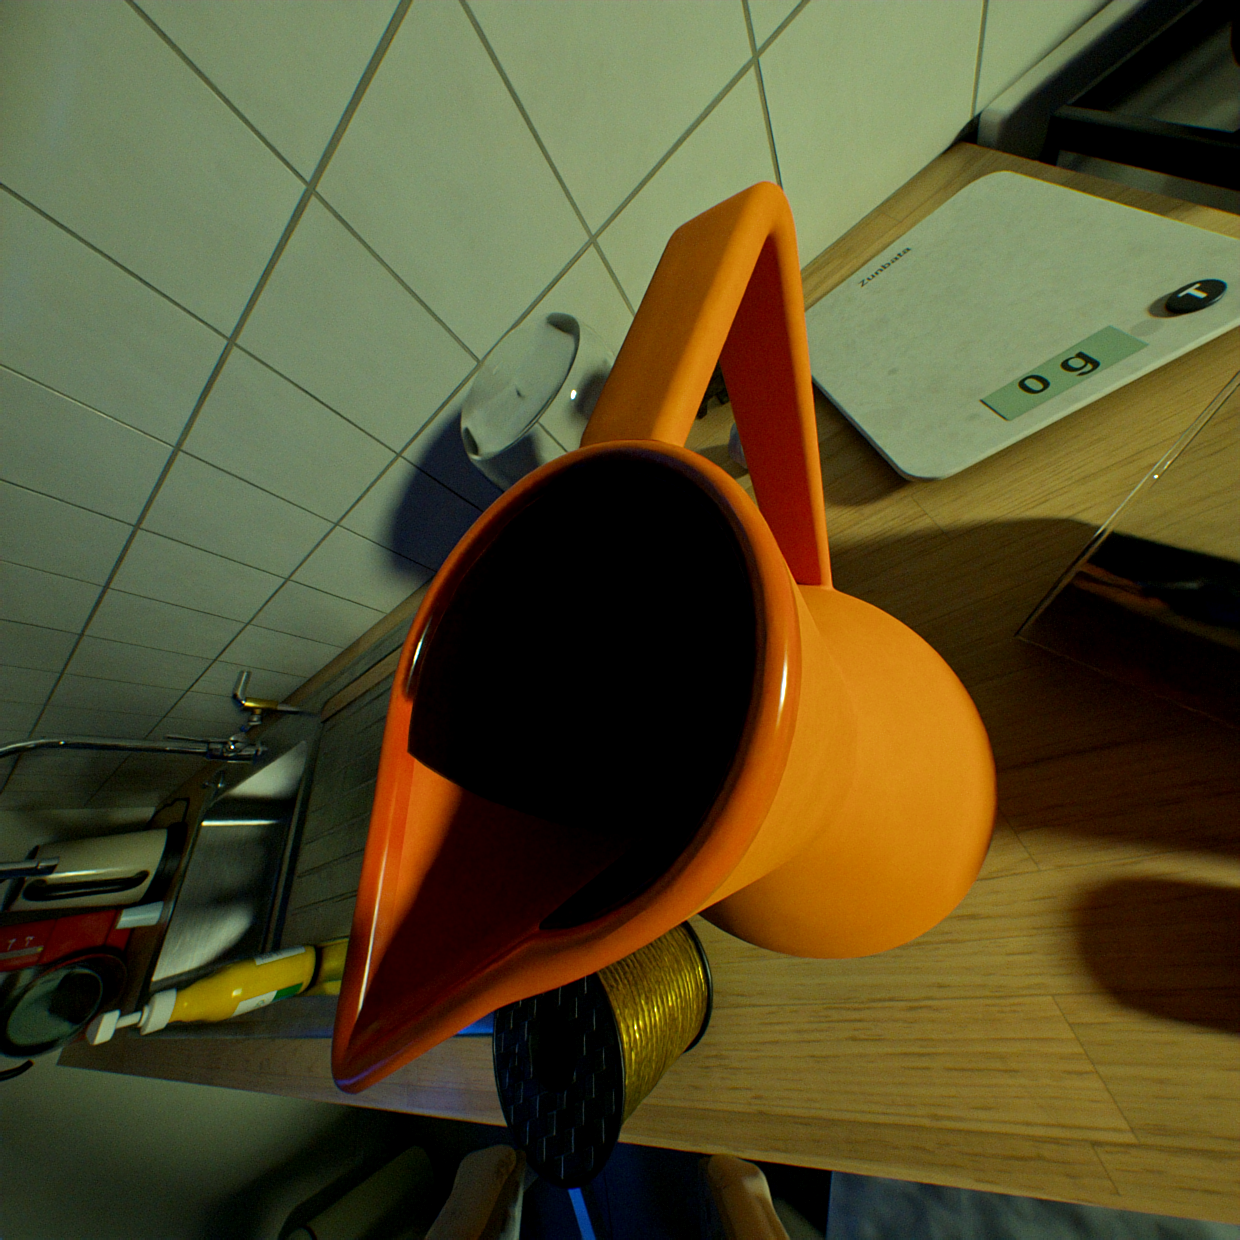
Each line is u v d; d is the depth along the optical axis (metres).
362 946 0.062
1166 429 0.197
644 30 0.251
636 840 0.107
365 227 0.297
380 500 0.496
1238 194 0.243
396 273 0.322
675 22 0.251
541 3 0.236
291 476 0.446
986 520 0.228
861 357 0.291
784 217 0.072
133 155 0.251
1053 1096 0.153
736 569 0.076
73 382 0.338
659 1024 0.186
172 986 0.775
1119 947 0.156
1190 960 0.146
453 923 0.071
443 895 0.071
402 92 0.252
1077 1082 0.151
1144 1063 0.145
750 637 0.239
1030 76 0.293
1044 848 0.175
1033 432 0.217
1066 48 0.283
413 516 0.526
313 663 0.766
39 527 0.436
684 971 0.218
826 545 0.144
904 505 0.256
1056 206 0.246
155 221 0.275
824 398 0.318
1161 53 0.268
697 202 0.324
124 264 0.288
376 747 0.557
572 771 0.114
